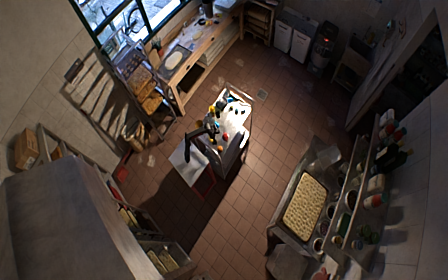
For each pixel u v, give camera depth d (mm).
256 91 3450
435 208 541
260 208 2671
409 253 598
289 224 1720
